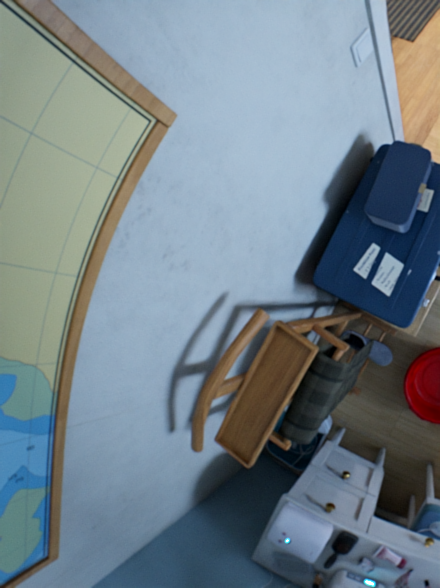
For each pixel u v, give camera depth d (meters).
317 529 0.650
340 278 0.954
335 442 1.247
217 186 0.494
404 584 0.557
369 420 1.458
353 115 0.876
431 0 2.094
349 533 0.683
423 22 2.032
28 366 0.174
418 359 1.403
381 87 0.956
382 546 0.667
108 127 0.241
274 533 0.613
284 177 0.695
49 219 0.195
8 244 0.145
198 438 0.510
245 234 0.638
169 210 0.404
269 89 0.507
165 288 0.447
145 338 0.421
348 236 0.986
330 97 0.716
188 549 0.522
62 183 0.203
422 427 1.450
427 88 1.893
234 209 0.568
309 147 0.739
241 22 0.367
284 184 0.708
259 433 0.613
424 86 1.897
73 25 0.139
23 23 0.093
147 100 0.273
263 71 0.469
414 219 0.998
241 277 0.686
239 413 0.623
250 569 0.590
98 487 0.289
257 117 0.515
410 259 0.967
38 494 0.149
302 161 0.738
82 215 0.243
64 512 0.192
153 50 0.260
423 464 1.399
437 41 1.990
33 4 0.091
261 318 0.598
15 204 0.147
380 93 0.972
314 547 0.608
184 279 0.492
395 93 1.047
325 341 1.553
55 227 0.206
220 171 0.486
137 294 0.383
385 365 1.527
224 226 0.557
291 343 0.667
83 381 0.280
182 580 0.392
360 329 1.569
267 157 0.600
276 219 0.740
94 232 0.268
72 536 0.193
